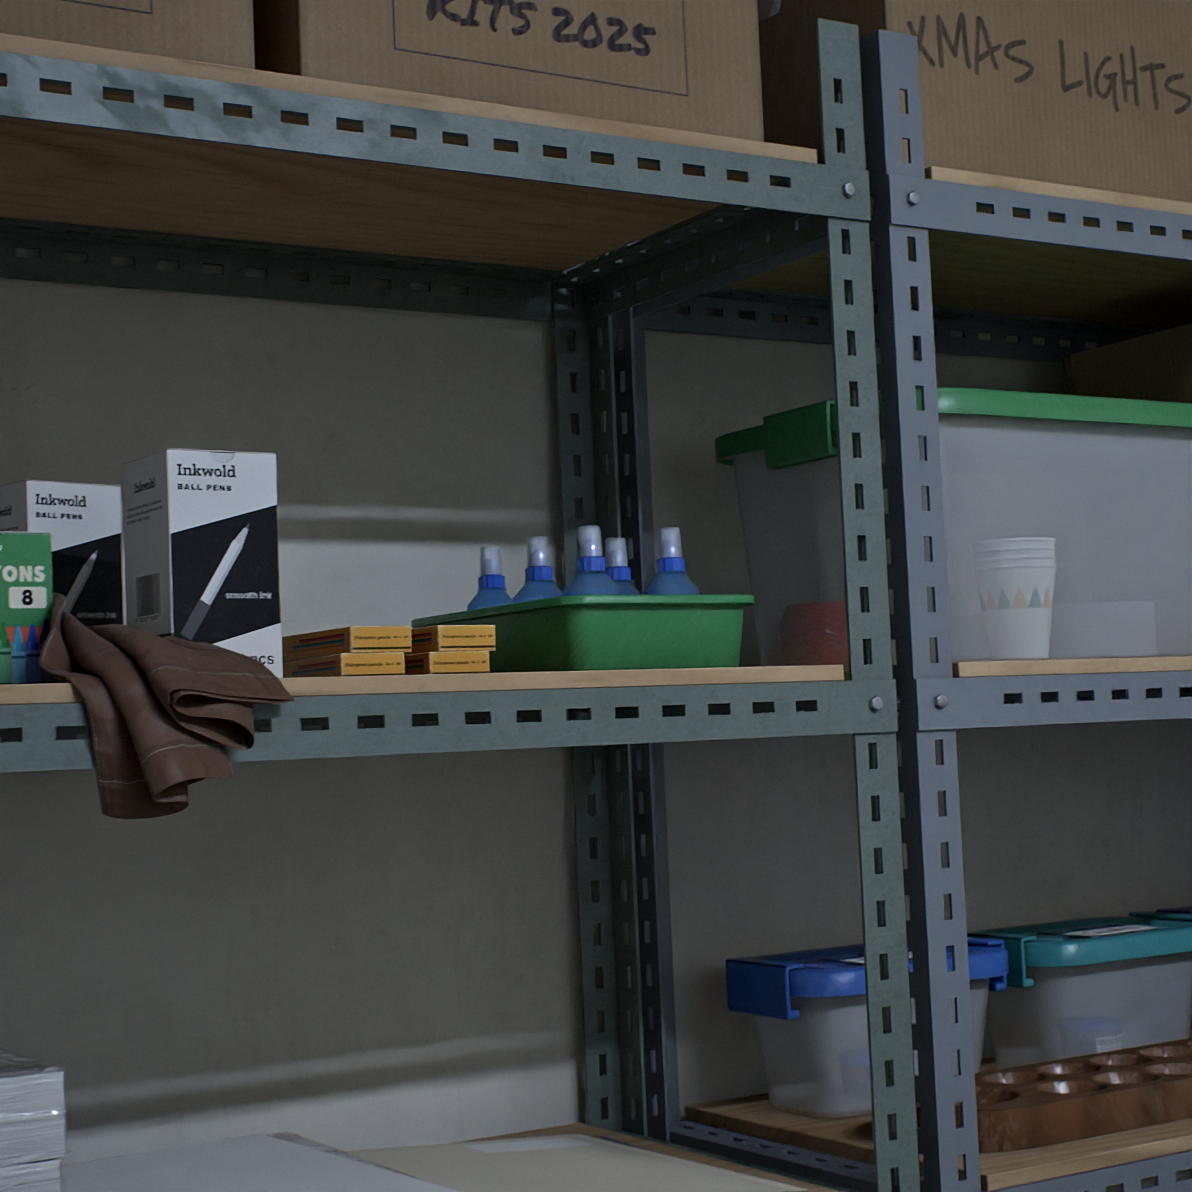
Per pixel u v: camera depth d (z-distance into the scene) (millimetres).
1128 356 2033
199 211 1576
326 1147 1539
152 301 1680
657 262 1773
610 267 1811
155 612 1325
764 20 1753
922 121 1639
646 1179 1523
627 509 1865
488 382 1840
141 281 1658
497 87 1432
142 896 1635
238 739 1224
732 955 1928
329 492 1750
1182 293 2046
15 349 1618
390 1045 1737
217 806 1674
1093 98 1754
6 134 1361
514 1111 1794
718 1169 1578
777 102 1738
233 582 1329
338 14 1369
